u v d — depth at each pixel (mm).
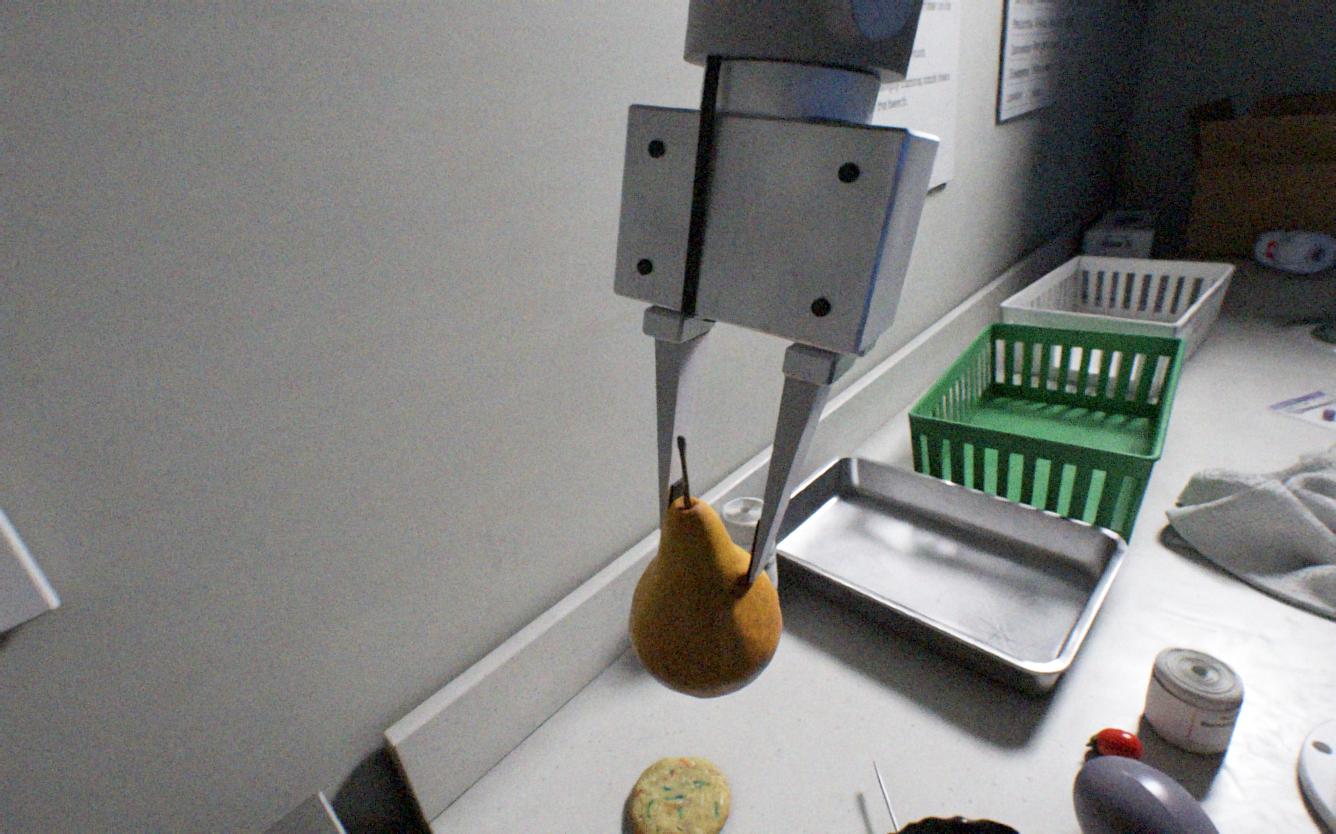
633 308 501
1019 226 1155
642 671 518
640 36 457
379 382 367
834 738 441
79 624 289
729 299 224
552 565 489
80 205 264
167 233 286
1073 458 560
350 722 393
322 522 358
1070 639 442
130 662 305
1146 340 740
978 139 942
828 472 689
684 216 225
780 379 673
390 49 339
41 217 256
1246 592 507
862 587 516
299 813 338
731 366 607
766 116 201
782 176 203
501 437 434
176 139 282
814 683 485
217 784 344
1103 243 1333
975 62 884
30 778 286
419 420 389
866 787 407
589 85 433
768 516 262
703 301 230
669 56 480
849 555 610
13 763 281
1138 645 476
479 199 391
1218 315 1014
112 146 267
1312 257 1114
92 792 304
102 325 276
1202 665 400
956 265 971
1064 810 379
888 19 168
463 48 366
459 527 423
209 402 309
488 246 401
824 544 630
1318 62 1395
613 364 496
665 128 220
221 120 292
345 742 393
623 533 540
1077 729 423
